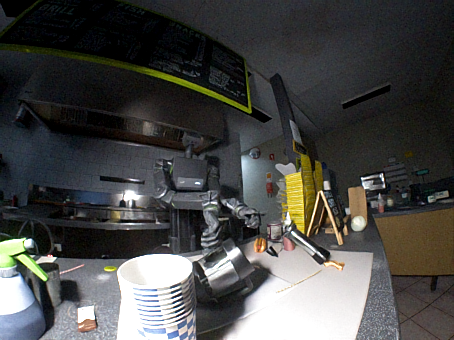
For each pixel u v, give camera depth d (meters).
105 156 1.695
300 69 1.697
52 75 0.651
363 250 0.375
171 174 0.900
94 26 0.406
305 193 0.759
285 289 0.283
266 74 1.867
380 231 0.804
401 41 0.629
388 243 0.709
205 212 0.459
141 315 0.082
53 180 1.088
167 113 1.598
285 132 1.674
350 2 0.548
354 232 0.614
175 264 0.180
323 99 2.316
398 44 0.690
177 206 0.576
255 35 1.230
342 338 0.091
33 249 0.406
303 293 0.250
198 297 0.209
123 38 0.554
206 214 0.440
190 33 0.924
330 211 0.590
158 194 0.606
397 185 1.799
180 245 0.945
